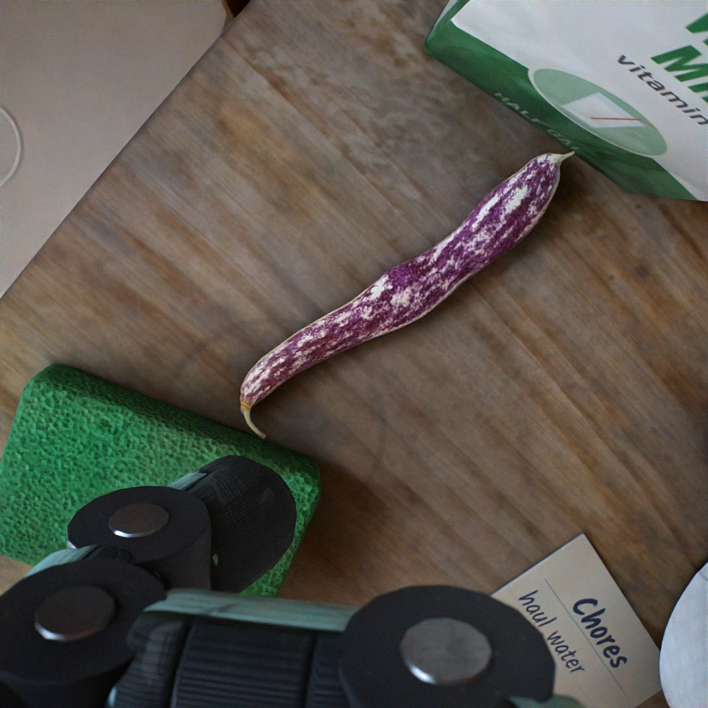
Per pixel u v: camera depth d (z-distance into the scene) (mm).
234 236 253
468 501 286
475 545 291
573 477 288
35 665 71
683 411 285
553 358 275
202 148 245
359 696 68
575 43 158
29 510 246
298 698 70
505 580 296
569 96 196
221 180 248
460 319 268
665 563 302
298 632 76
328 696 70
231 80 241
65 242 249
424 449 279
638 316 274
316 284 260
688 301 274
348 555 287
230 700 70
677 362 280
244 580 131
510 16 165
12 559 275
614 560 299
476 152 253
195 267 255
